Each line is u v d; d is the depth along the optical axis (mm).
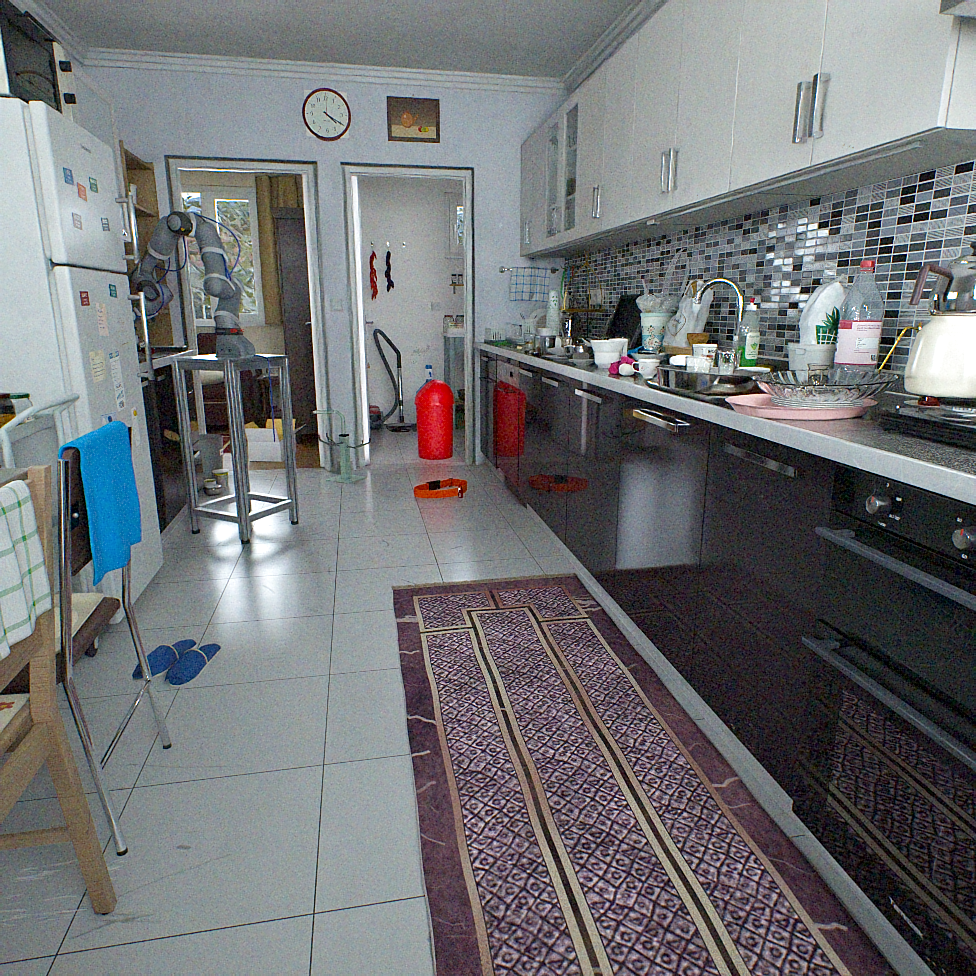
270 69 4183
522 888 1362
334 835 1506
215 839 1495
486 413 4755
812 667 1311
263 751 1792
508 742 1821
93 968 1203
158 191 4263
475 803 1596
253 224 6853
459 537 3469
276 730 1881
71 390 2194
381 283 6550
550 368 3010
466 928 1274
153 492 2859
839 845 1258
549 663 2226
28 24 2108
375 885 1376
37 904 1332
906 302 1872
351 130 4389
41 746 1169
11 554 982
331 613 2603
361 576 2963
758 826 1526
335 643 2370
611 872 1401
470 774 1695
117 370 2496
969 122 1371
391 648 2335
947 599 999
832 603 1246
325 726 1899
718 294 2833
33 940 1256
